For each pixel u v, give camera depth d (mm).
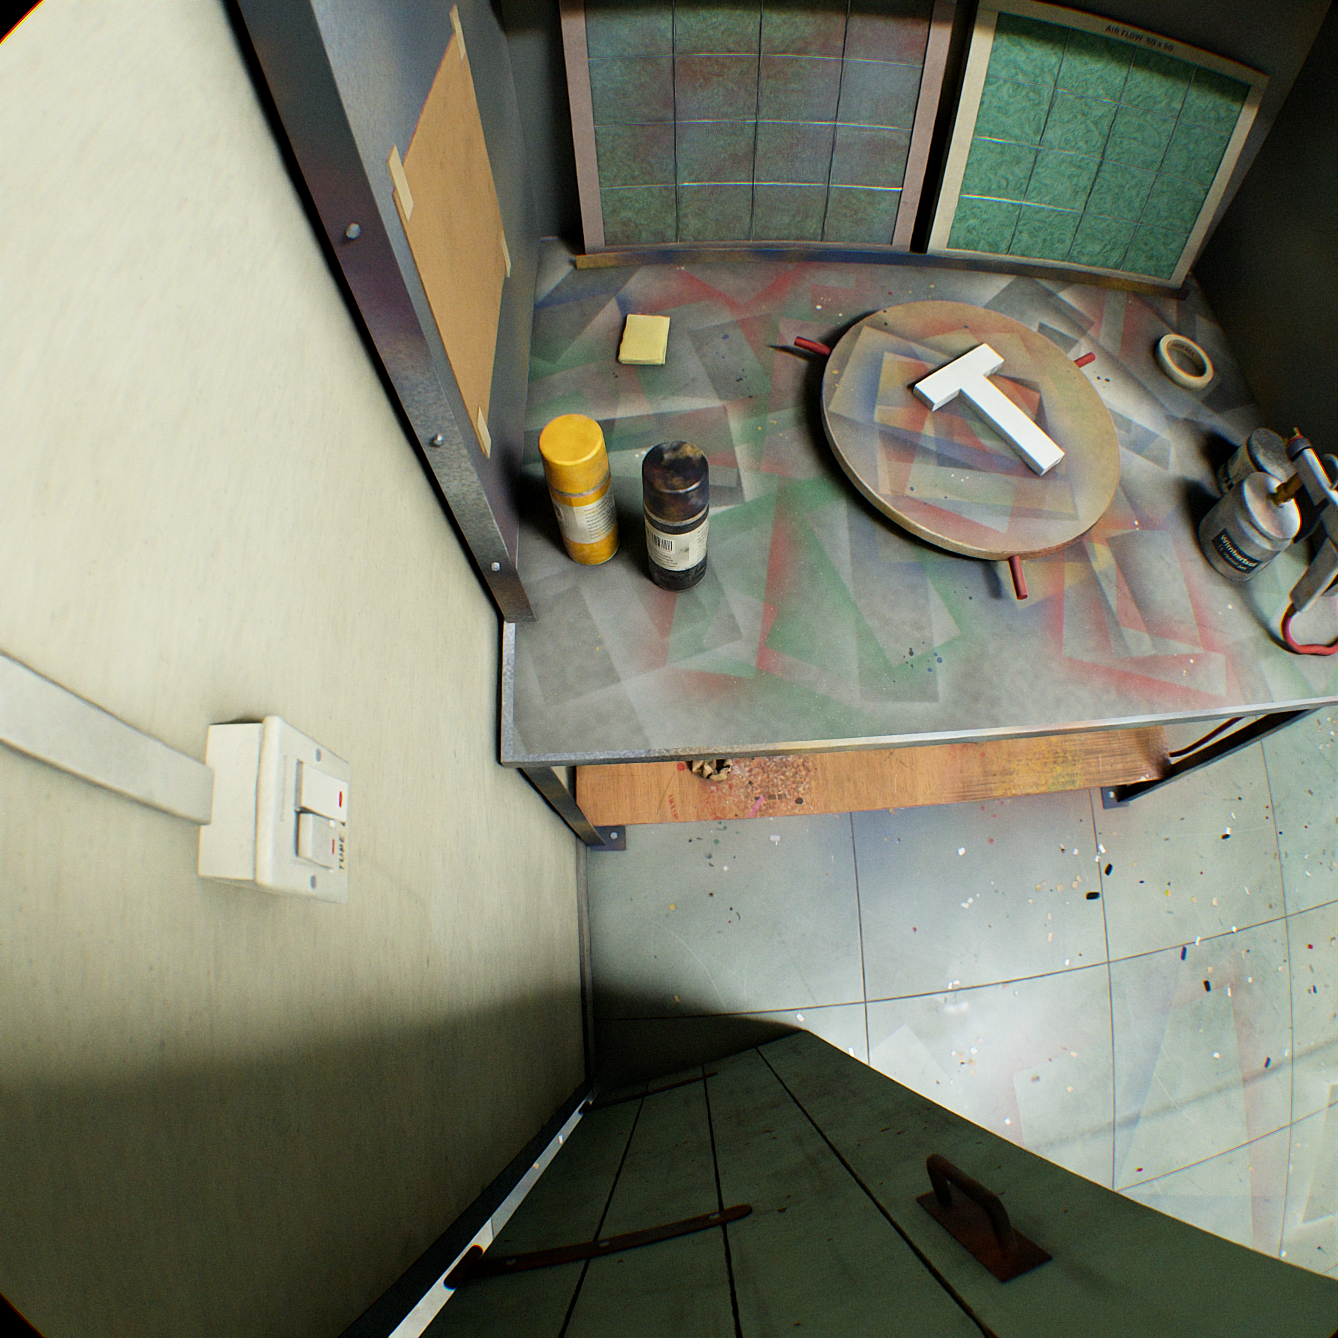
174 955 266
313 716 434
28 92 143
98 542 237
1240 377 1110
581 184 1018
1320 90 681
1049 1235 317
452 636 753
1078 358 1047
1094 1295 238
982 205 1053
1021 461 970
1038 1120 1433
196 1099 256
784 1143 715
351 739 490
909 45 810
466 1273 502
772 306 1122
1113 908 1588
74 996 197
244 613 355
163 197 246
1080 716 909
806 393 1064
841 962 1568
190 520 303
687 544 855
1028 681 924
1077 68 803
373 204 383
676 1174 710
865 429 982
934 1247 361
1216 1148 1368
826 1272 377
